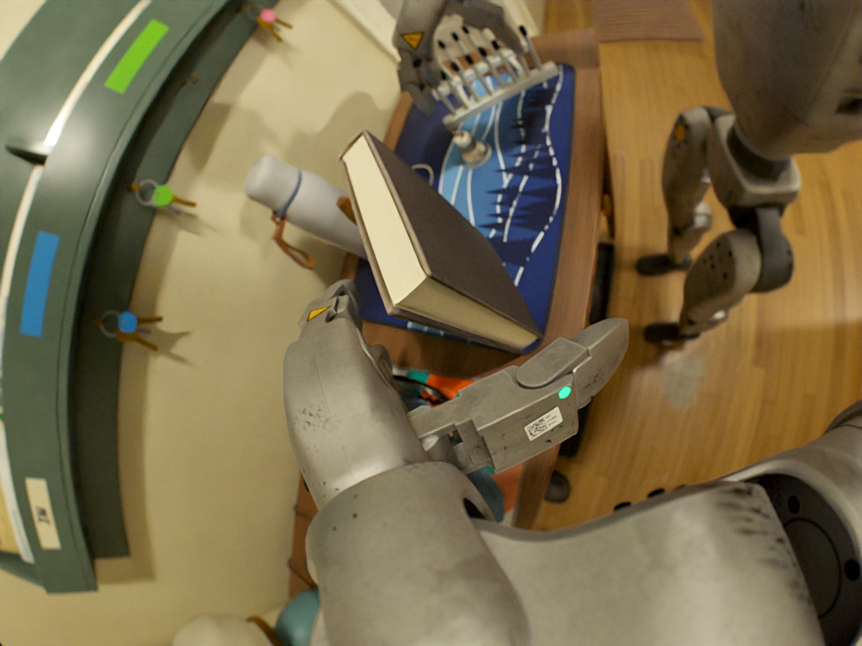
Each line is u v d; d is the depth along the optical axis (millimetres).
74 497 164
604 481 877
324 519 60
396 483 63
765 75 109
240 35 286
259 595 446
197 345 363
